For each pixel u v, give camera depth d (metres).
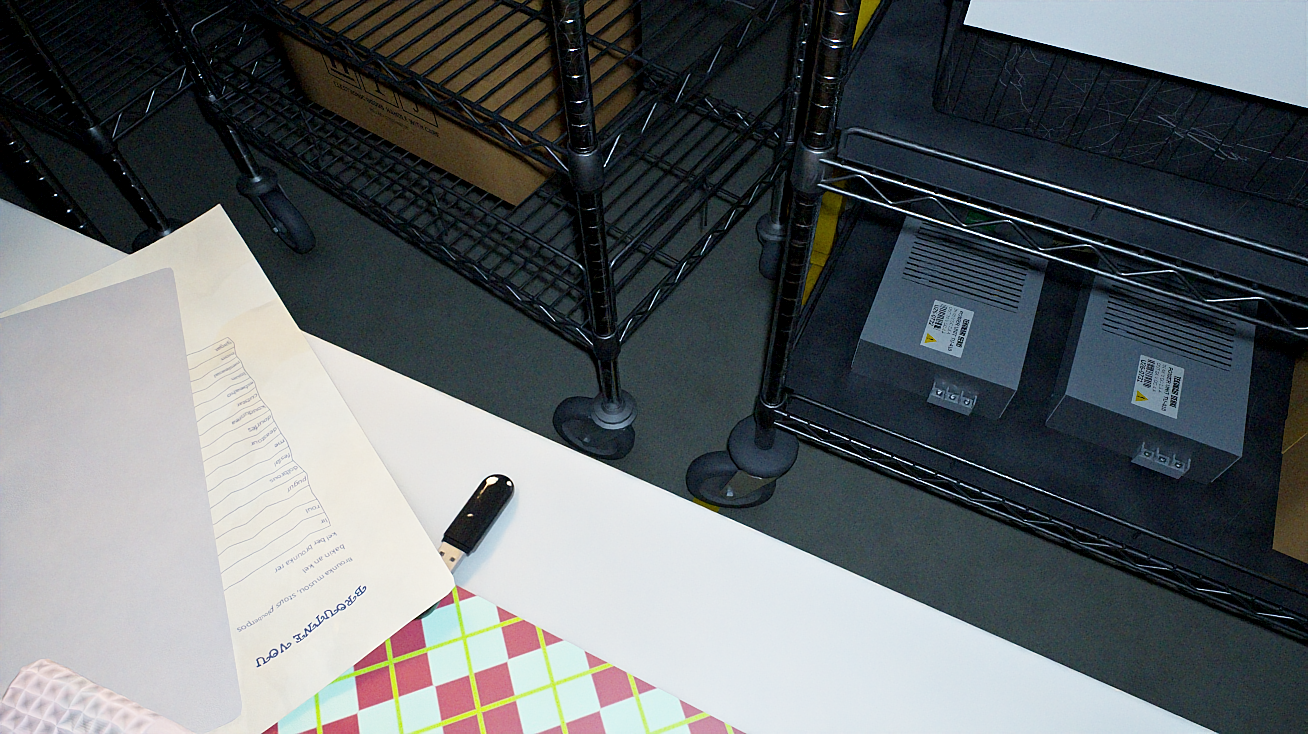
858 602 0.375
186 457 0.422
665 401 1.310
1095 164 0.640
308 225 1.439
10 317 0.478
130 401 0.442
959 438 0.937
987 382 0.906
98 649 0.367
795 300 0.810
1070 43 0.502
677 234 1.516
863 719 0.347
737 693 0.354
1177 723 0.344
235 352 0.461
